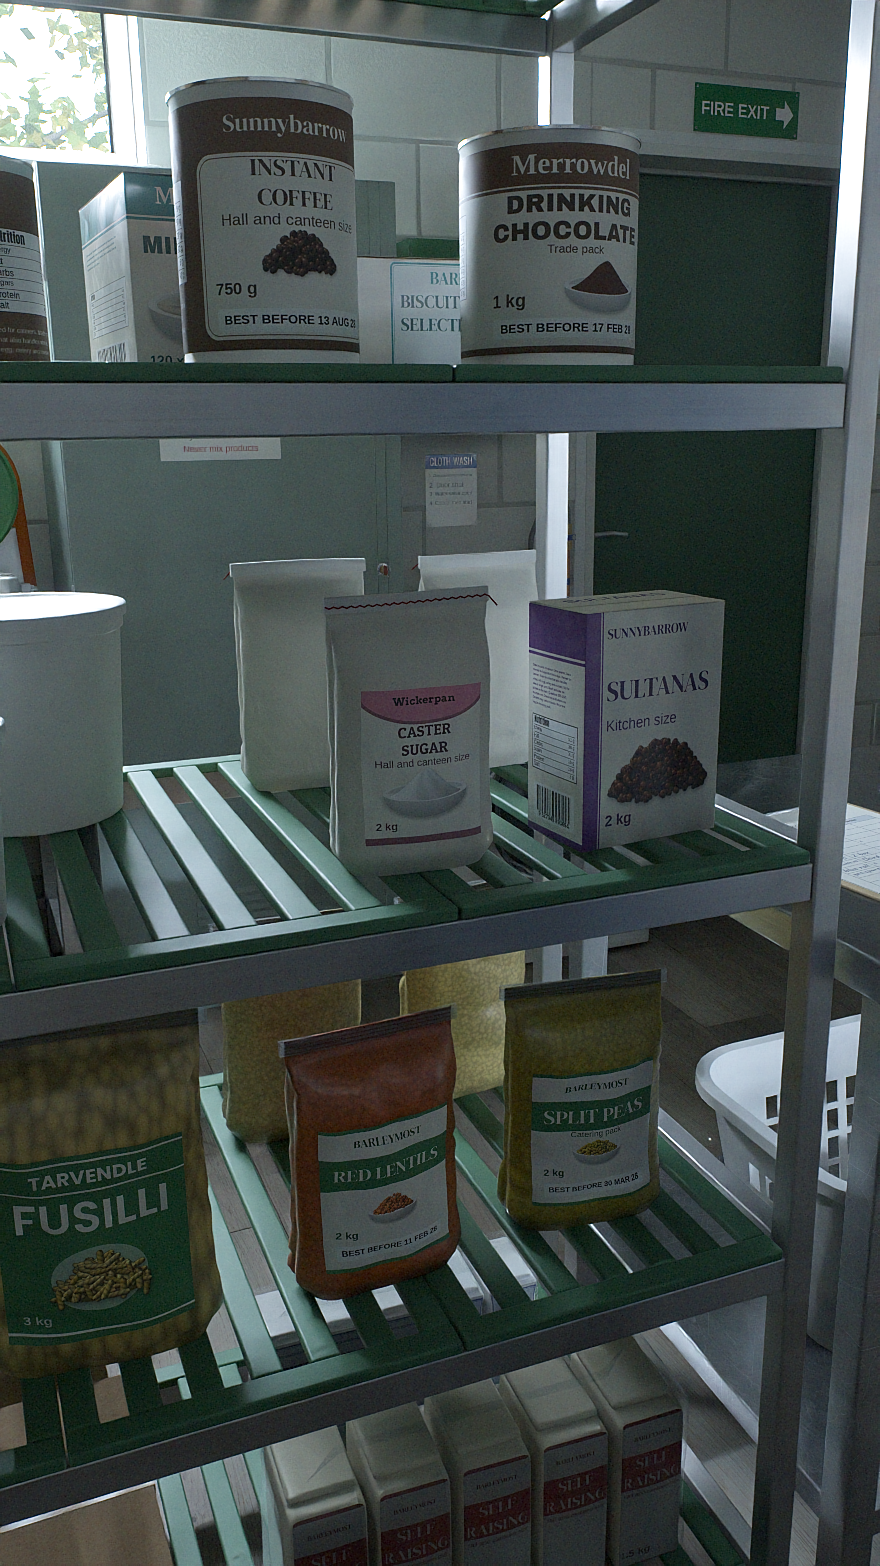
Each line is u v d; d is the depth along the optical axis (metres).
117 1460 0.980
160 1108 1.015
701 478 3.877
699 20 3.337
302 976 0.937
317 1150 1.095
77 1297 1.021
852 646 1.046
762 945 3.316
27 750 1.132
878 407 3.843
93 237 1.175
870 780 1.674
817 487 4.008
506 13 1.344
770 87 3.457
